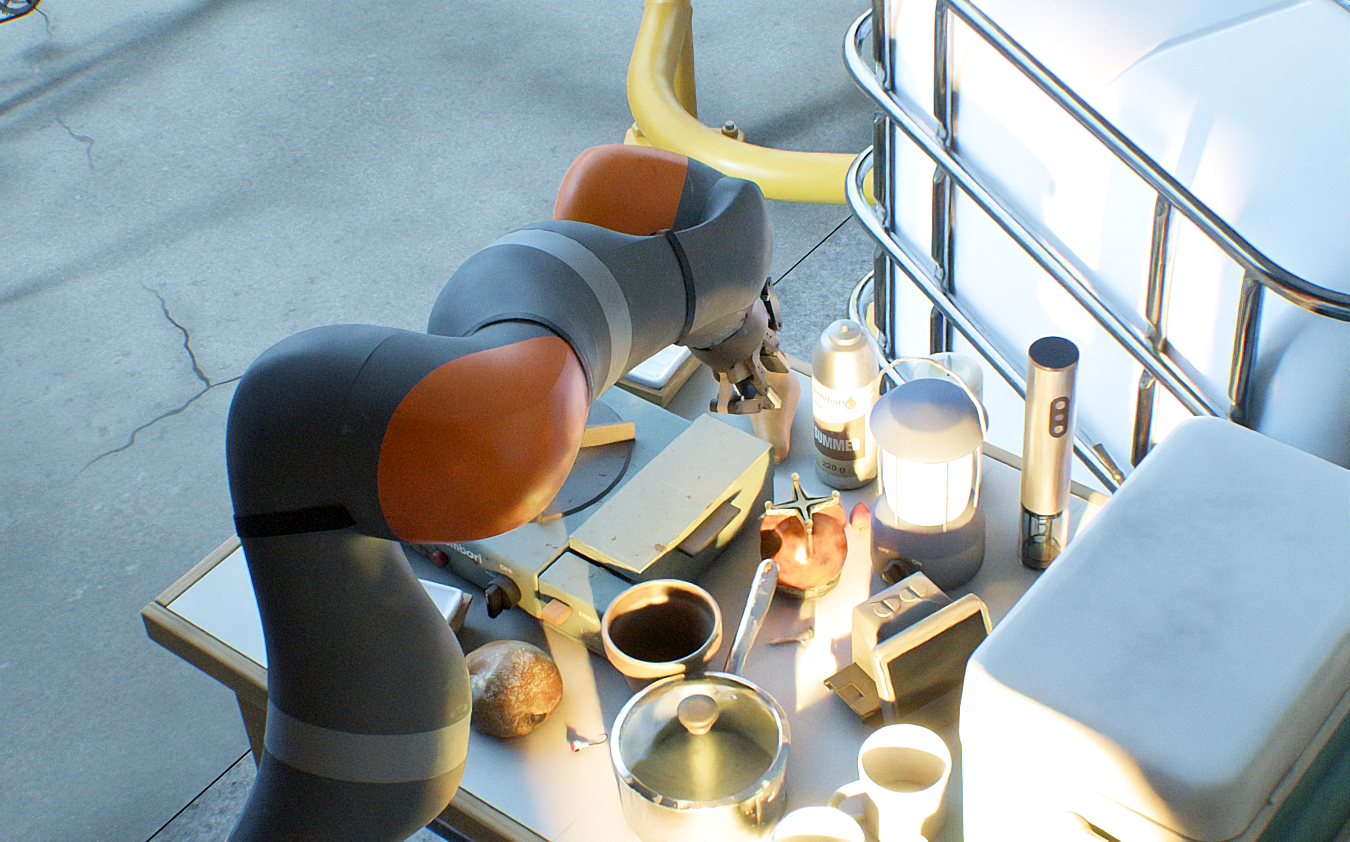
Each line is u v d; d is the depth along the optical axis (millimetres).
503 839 2097
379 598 1489
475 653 2195
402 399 1418
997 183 2613
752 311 1912
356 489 1431
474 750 2170
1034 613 1821
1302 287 2074
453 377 1430
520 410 1428
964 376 2299
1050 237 2539
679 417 2389
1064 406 2149
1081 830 1770
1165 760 1702
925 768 2081
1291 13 2473
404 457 1412
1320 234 2201
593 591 2208
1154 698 1747
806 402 2510
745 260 1738
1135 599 1825
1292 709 1731
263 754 1519
